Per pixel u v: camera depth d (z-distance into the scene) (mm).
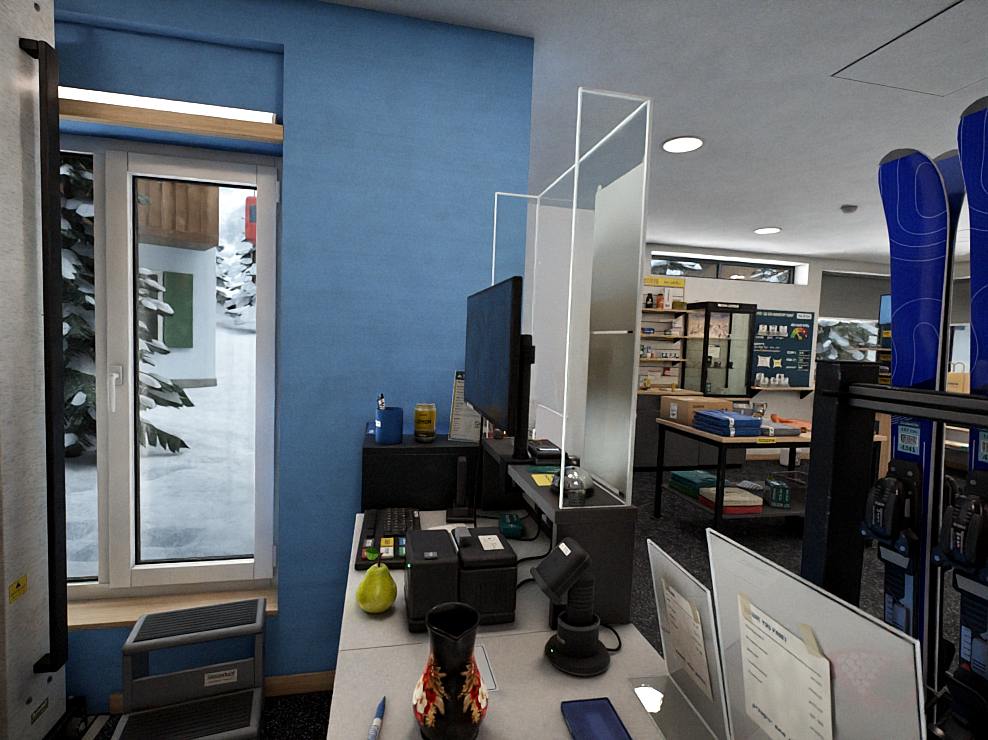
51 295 1374
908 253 928
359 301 1789
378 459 1402
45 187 1350
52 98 1359
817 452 1042
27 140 1355
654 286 5522
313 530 1809
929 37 1763
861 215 4077
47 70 1336
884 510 928
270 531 1917
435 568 839
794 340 5969
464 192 1842
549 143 2835
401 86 1768
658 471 3788
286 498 1782
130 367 1786
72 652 1669
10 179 1296
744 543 3393
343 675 732
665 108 2368
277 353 1901
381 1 1684
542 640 836
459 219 1845
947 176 889
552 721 658
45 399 1384
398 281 1813
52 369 1386
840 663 418
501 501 1468
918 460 925
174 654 1738
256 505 1900
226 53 1697
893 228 948
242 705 1490
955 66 1934
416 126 1789
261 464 1894
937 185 857
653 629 2323
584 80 2142
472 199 1850
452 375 1879
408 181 1796
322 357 1775
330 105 1723
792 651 466
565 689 720
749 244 5361
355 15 1720
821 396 1036
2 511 1298
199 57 1681
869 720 401
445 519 1378
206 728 1399
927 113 2322
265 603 1711
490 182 1860
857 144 2695
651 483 4789
